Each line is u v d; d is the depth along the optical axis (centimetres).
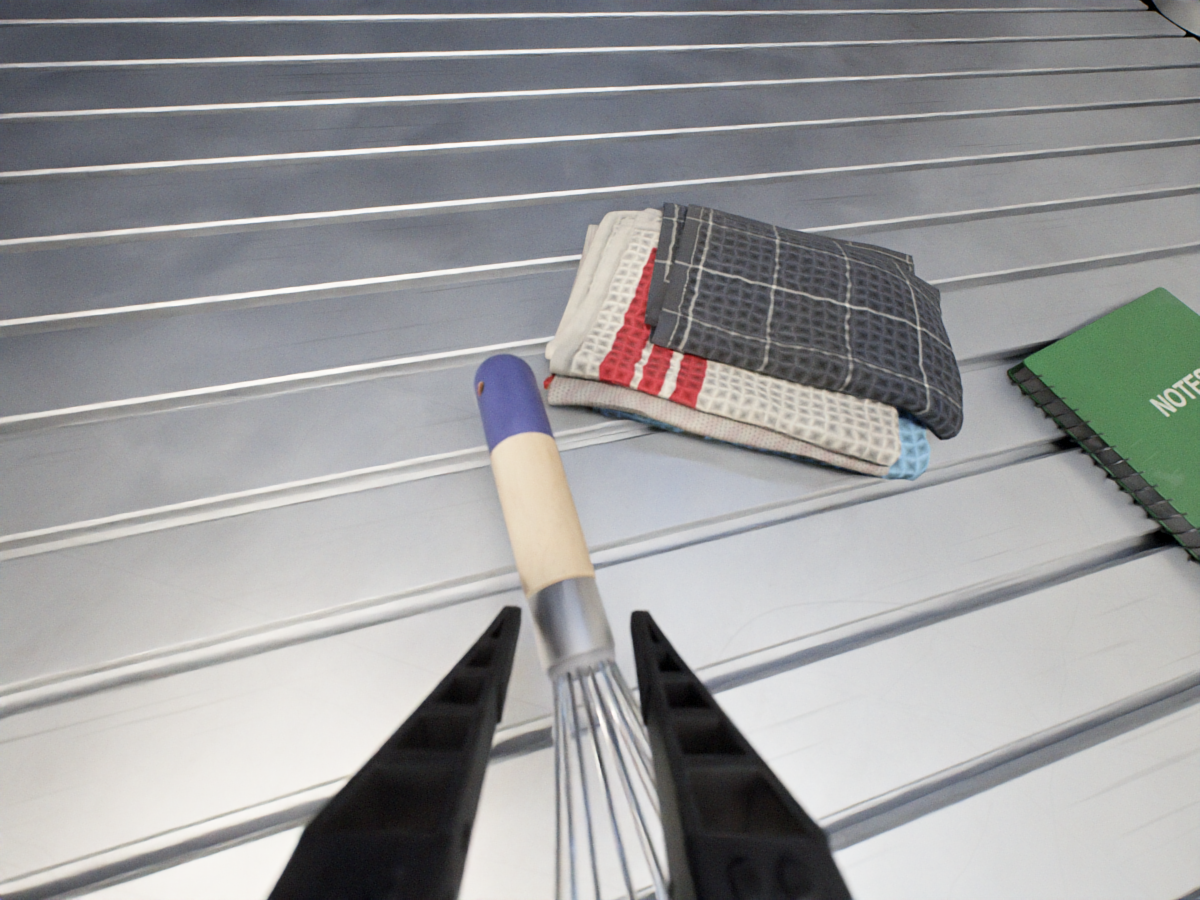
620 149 33.6
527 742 18.3
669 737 8.2
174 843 16.1
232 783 16.0
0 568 18.2
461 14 39.8
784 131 36.6
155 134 29.8
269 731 16.7
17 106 29.8
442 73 35.7
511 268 28.0
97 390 21.8
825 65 41.8
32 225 25.7
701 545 21.3
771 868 6.1
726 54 41.0
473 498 21.2
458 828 6.6
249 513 20.0
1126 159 39.5
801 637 19.9
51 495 19.6
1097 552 24.3
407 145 31.6
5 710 17.3
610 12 42.4
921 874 16.7
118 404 21.8
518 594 19.6
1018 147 38.8
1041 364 26.6
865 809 18.4
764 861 6.1
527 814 16.4
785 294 24.3
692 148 34.5
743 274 24.6
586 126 34.5
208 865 15.1
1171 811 18.3
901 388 21.8
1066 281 31.8
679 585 20.4
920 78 43.0
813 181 34.1
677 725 8.7
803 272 25.1
